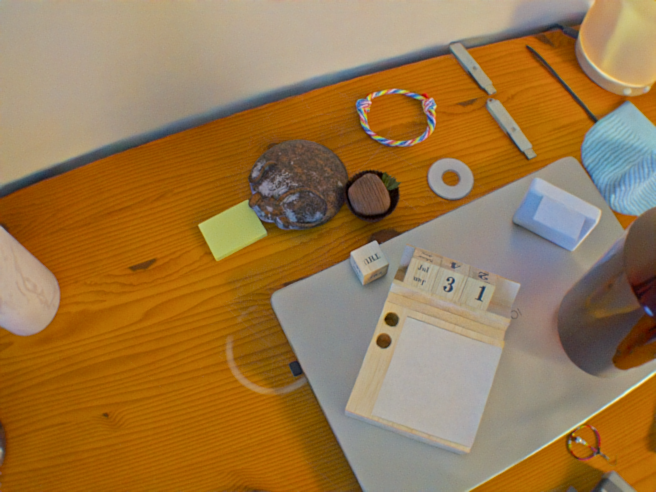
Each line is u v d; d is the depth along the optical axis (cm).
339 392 48.9
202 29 52.3
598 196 55.4
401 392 46.1
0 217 57.5
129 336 52.7
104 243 56.2
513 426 47.4
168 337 52.6
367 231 56.3
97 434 49.2
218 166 59.1
